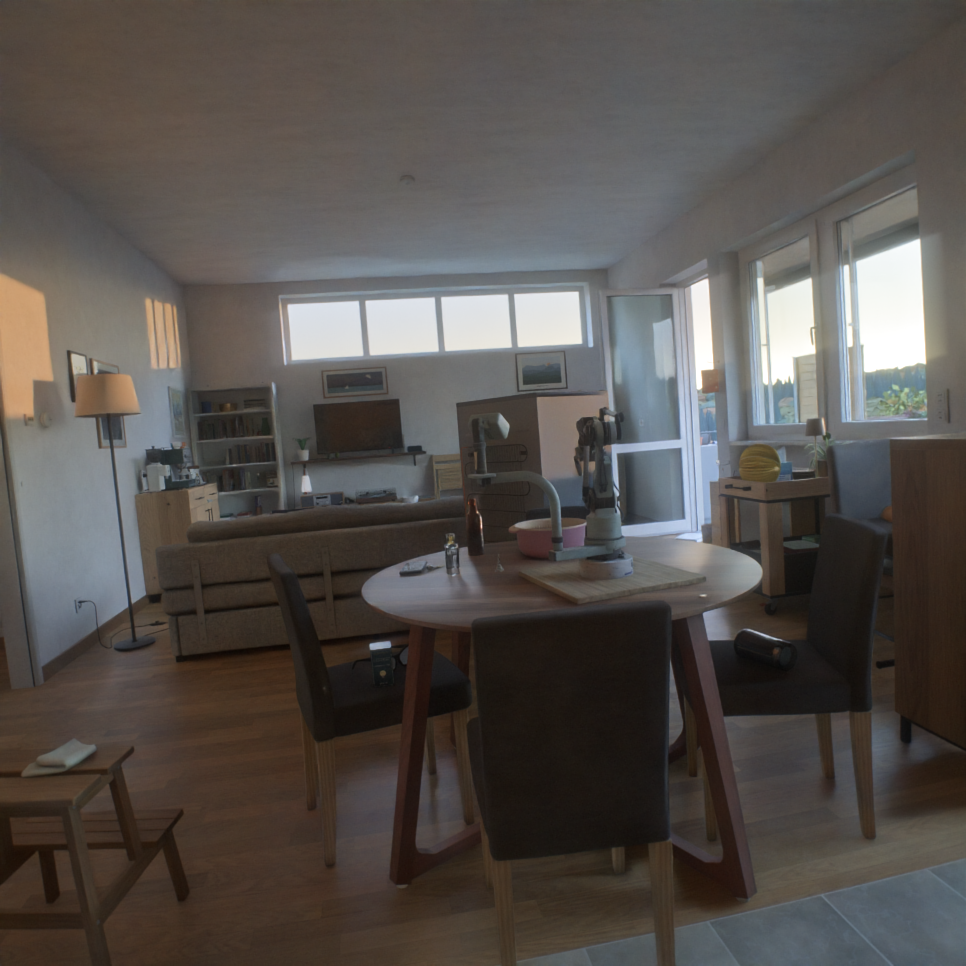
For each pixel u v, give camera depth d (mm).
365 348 7679
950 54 3116
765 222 4764
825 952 1369
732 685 1744
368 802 2130
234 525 3756
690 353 6672
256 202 4876
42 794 1326
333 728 1799
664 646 1181
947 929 1390
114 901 1419
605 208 5643
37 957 1508
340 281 7415
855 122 3794
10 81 2999
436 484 7562
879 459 2808
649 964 1387
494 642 1153
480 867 1763
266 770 2390
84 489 4277
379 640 3876
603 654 1165
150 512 5206
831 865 1643
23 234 3701
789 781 2049
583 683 1175
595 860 1754
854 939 1395
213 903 1681
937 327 3382
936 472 1976
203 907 1667
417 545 3876
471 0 2742
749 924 1473
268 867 1821
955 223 3208
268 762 2451
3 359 3381
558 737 1197
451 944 1492
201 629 3701
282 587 1744
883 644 3148
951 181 3203
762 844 1755
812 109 3966
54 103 3237
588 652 1161
